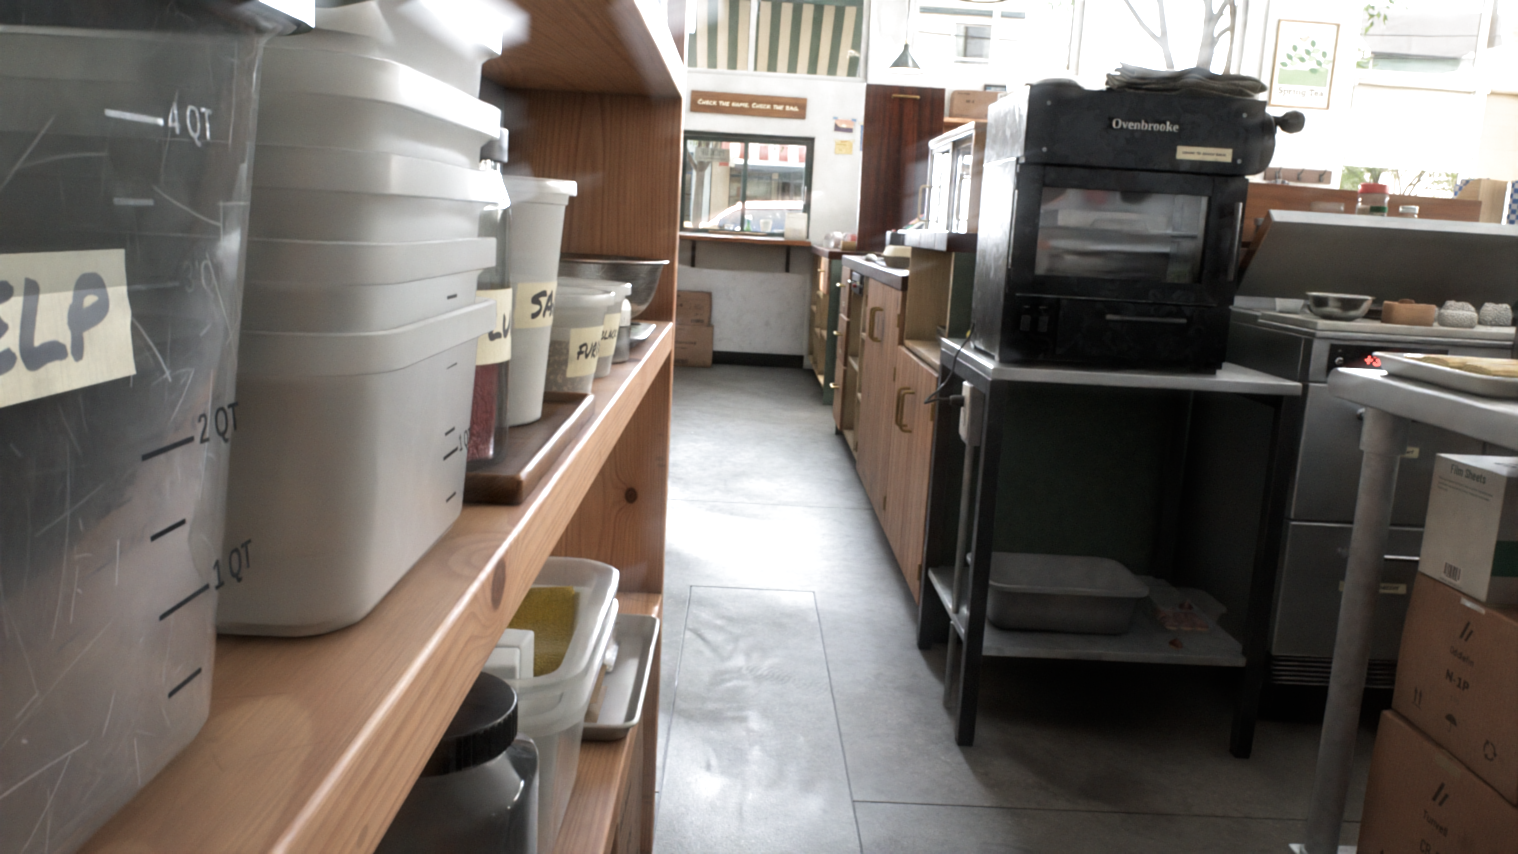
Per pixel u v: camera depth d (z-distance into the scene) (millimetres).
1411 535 2454
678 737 2386
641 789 1599
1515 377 1259
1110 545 2982
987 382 2308
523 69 1286
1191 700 2728
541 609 1064
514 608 497
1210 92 2230
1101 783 2284
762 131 8410
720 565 3600
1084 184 2260
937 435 2869
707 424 6085
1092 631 2483
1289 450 2312
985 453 2307
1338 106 8418
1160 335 2321
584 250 1535
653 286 1407
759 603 3260
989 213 2498
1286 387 2290
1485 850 1273
